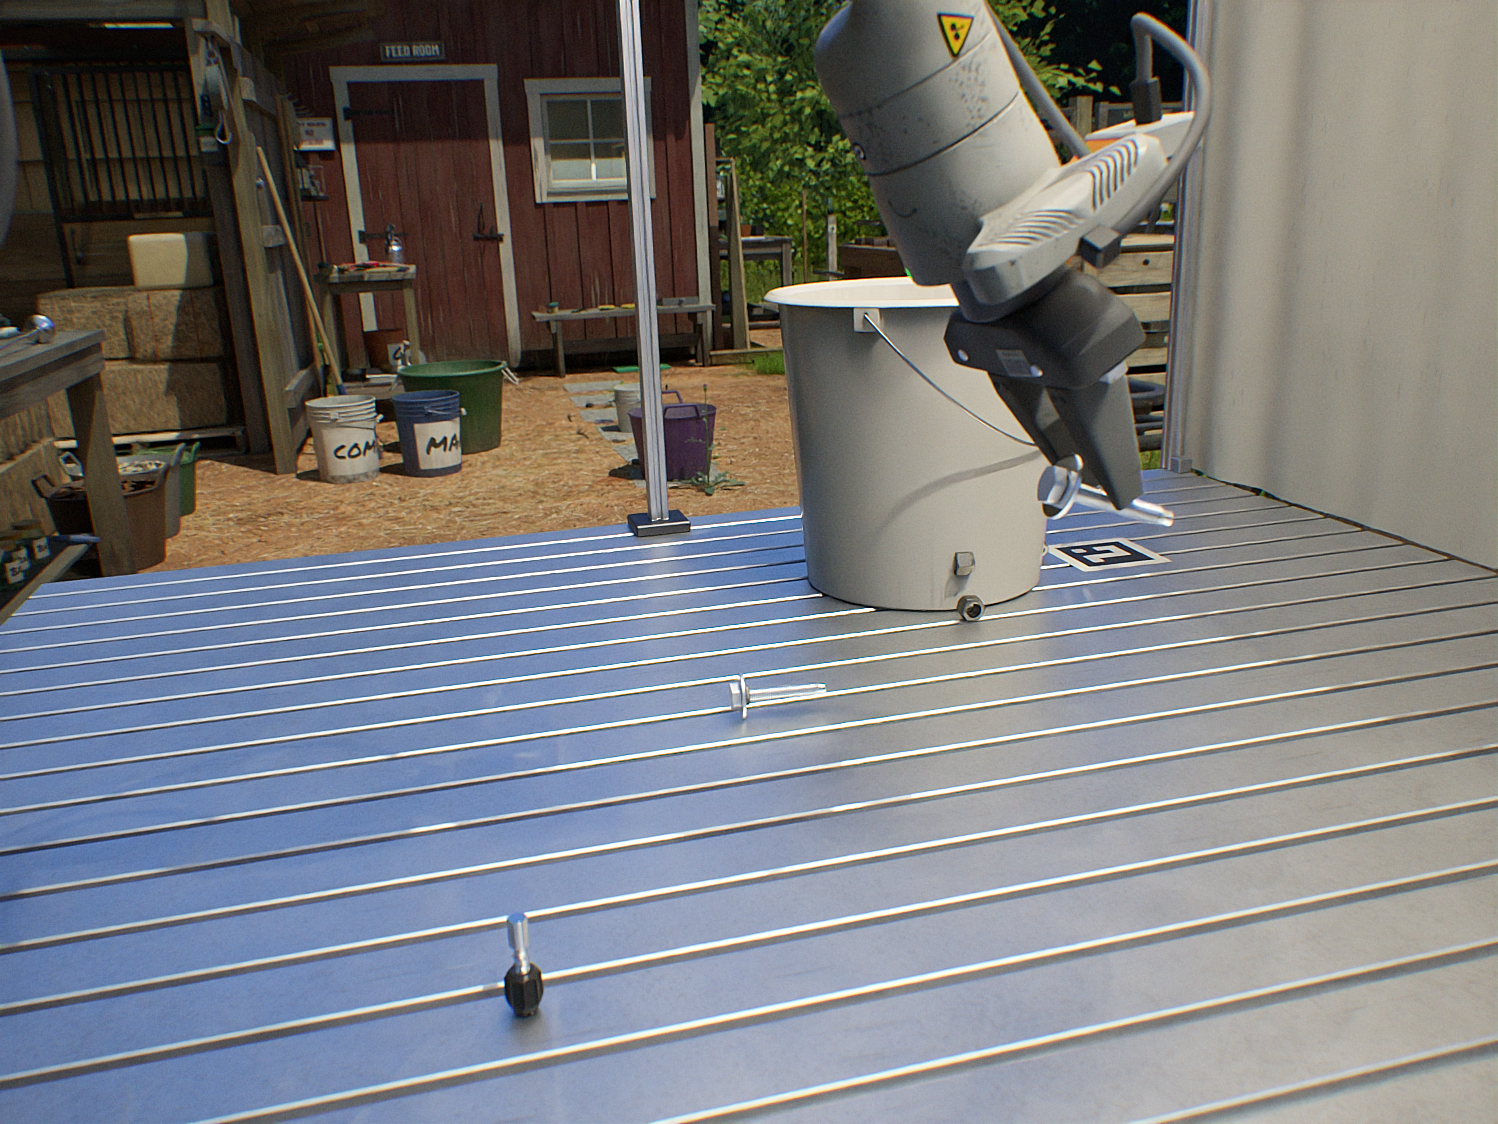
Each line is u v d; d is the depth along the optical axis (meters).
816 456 1.054
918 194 0.489
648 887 0.644
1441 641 0.947
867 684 0.898
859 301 0.961
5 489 4.390
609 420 6.955
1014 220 0.468
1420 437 1.169
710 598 1.107
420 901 0.639
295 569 1.254
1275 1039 0.511
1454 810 0.694
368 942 0.607
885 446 1.003
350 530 4.778
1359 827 0.679
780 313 1.064
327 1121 0.487
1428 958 0.563
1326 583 1.079
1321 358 1.282
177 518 4.803
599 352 9.259
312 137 8.363
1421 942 0.571
